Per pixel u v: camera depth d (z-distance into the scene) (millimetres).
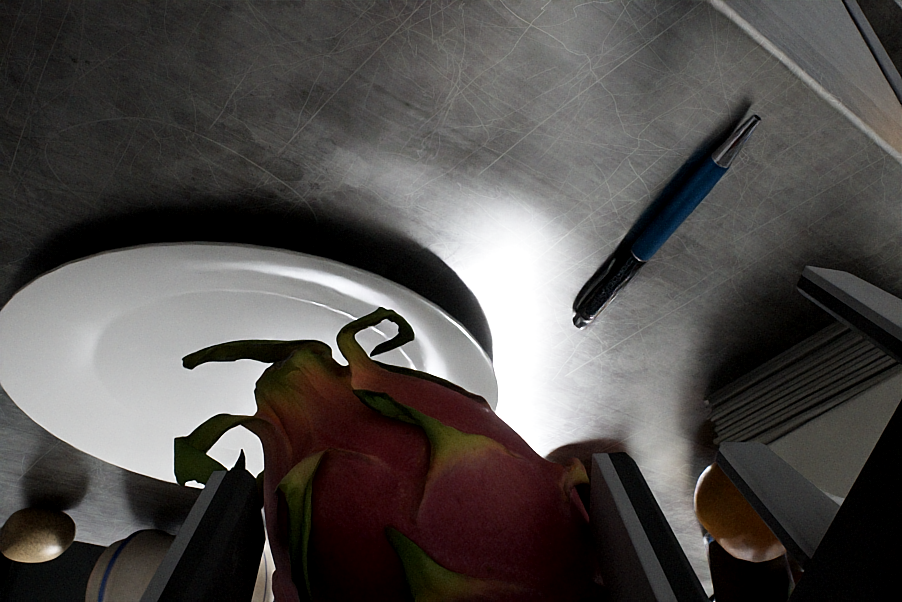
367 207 320
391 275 358
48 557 566
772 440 407
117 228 329
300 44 256
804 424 390
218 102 275
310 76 267
